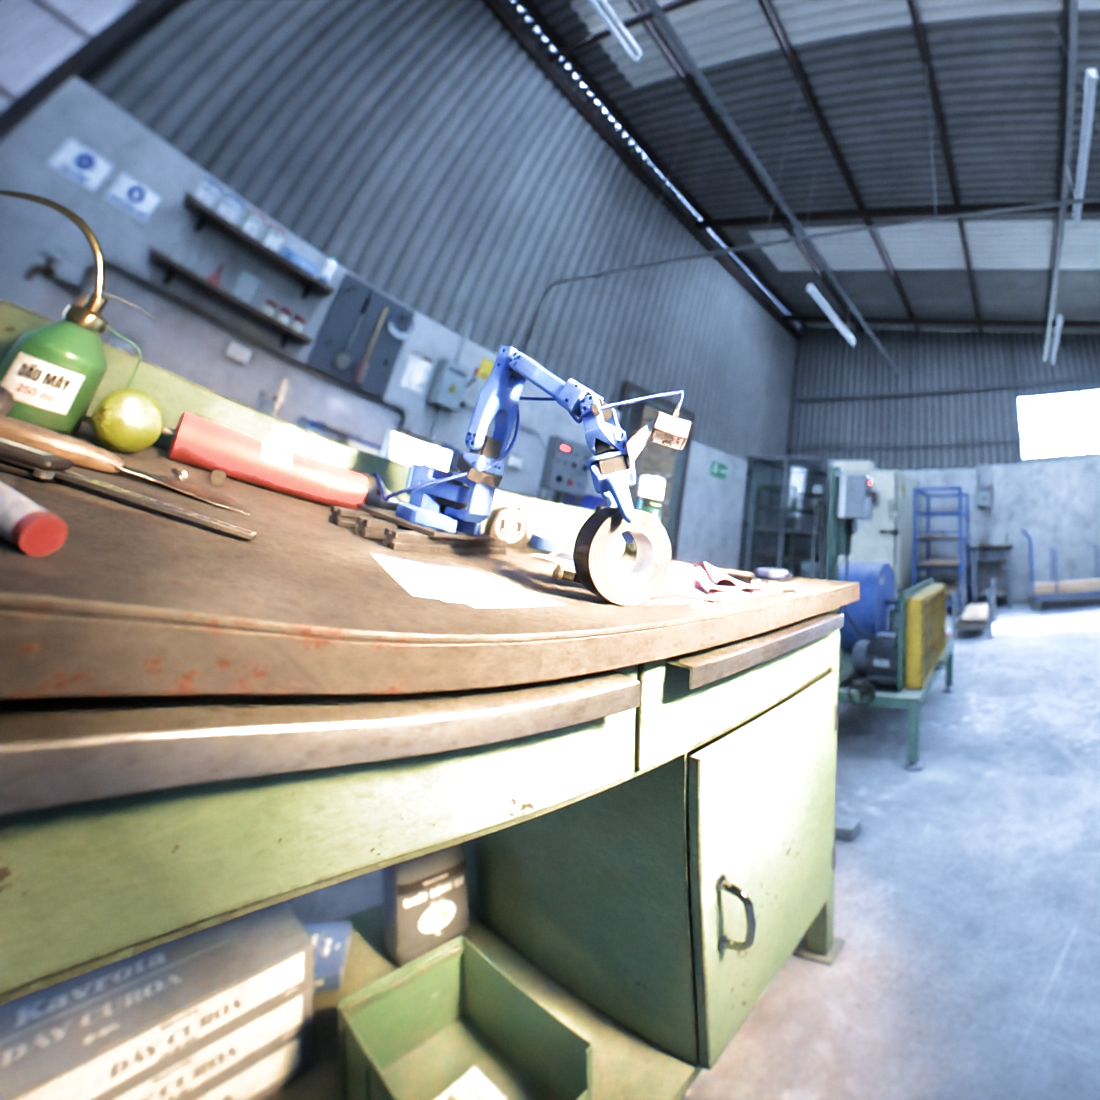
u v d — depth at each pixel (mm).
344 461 407
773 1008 265
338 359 1591
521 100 3079
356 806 78
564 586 400
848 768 1270
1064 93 3238
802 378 7958
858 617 2014
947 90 3517
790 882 391
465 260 2614
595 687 254
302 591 119
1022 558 5715
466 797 137
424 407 2144
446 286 2455
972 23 2963
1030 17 2820
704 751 362
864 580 2141
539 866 268
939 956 400
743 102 3914
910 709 1395
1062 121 3487
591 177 3930
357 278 1776
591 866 272
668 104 3999
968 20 2925
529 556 542
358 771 90
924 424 7034
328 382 1544
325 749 73
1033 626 3847
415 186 2218
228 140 989
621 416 3941
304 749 64
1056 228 4733
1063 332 7121
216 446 201
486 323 2755
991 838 813
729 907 275
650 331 4606
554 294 3441
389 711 115
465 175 2623
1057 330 4681
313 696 89
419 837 97
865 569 2222
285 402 1276
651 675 338
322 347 1522
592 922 226
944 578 5848
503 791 162
